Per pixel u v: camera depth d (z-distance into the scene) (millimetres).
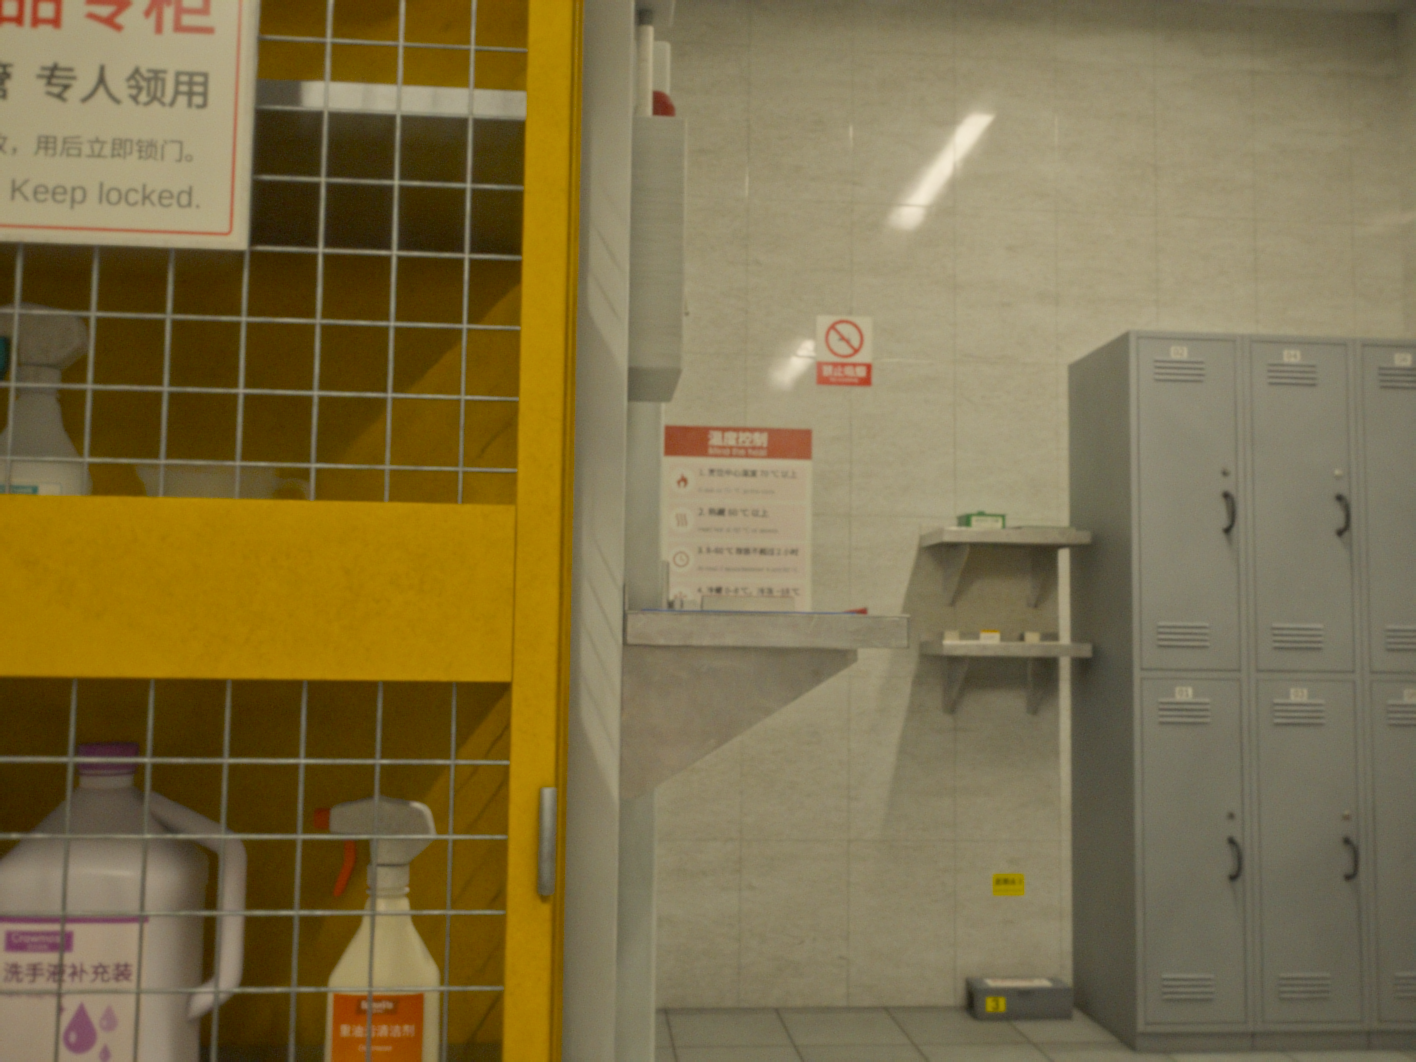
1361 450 3513
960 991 3768
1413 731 3466
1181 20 4046
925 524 3856
